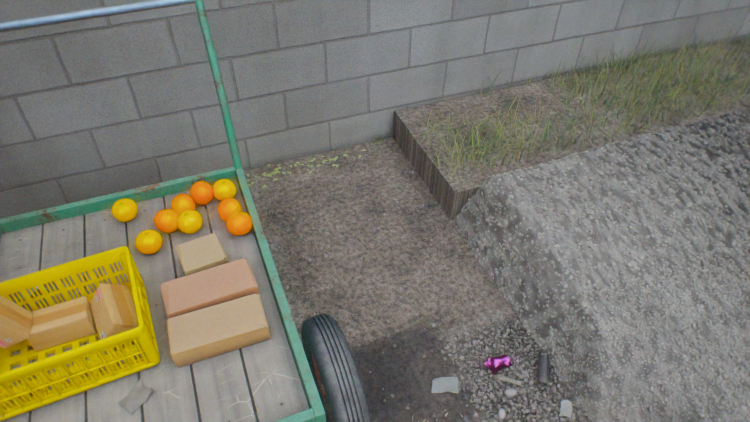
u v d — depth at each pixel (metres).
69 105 2.067
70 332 1.419
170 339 1.392
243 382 1.377
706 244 1.838
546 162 2.379
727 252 1.821
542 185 2.022
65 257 1.677
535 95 2.783
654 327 1.636
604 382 1.652
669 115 2.665
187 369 1.402
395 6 2.302
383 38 2.382
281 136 2.523
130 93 2.126
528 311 1.929
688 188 2.004
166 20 1.996
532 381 1.787
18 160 2.133
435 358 1.850
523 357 1.858
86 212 1.817
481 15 2.490
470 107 2.700
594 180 2.039
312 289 2.056
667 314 1.670
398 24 2.364
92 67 2.007
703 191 2.003
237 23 2.102
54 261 1.664
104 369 1.399
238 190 1.911
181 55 2.103
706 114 2.672
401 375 1.807
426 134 2.526
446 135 2.525
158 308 1.541
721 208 1.953
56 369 1.263
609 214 1.904
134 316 1.426
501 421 1.690
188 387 1.365
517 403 1.741
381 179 2.529
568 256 1.791
